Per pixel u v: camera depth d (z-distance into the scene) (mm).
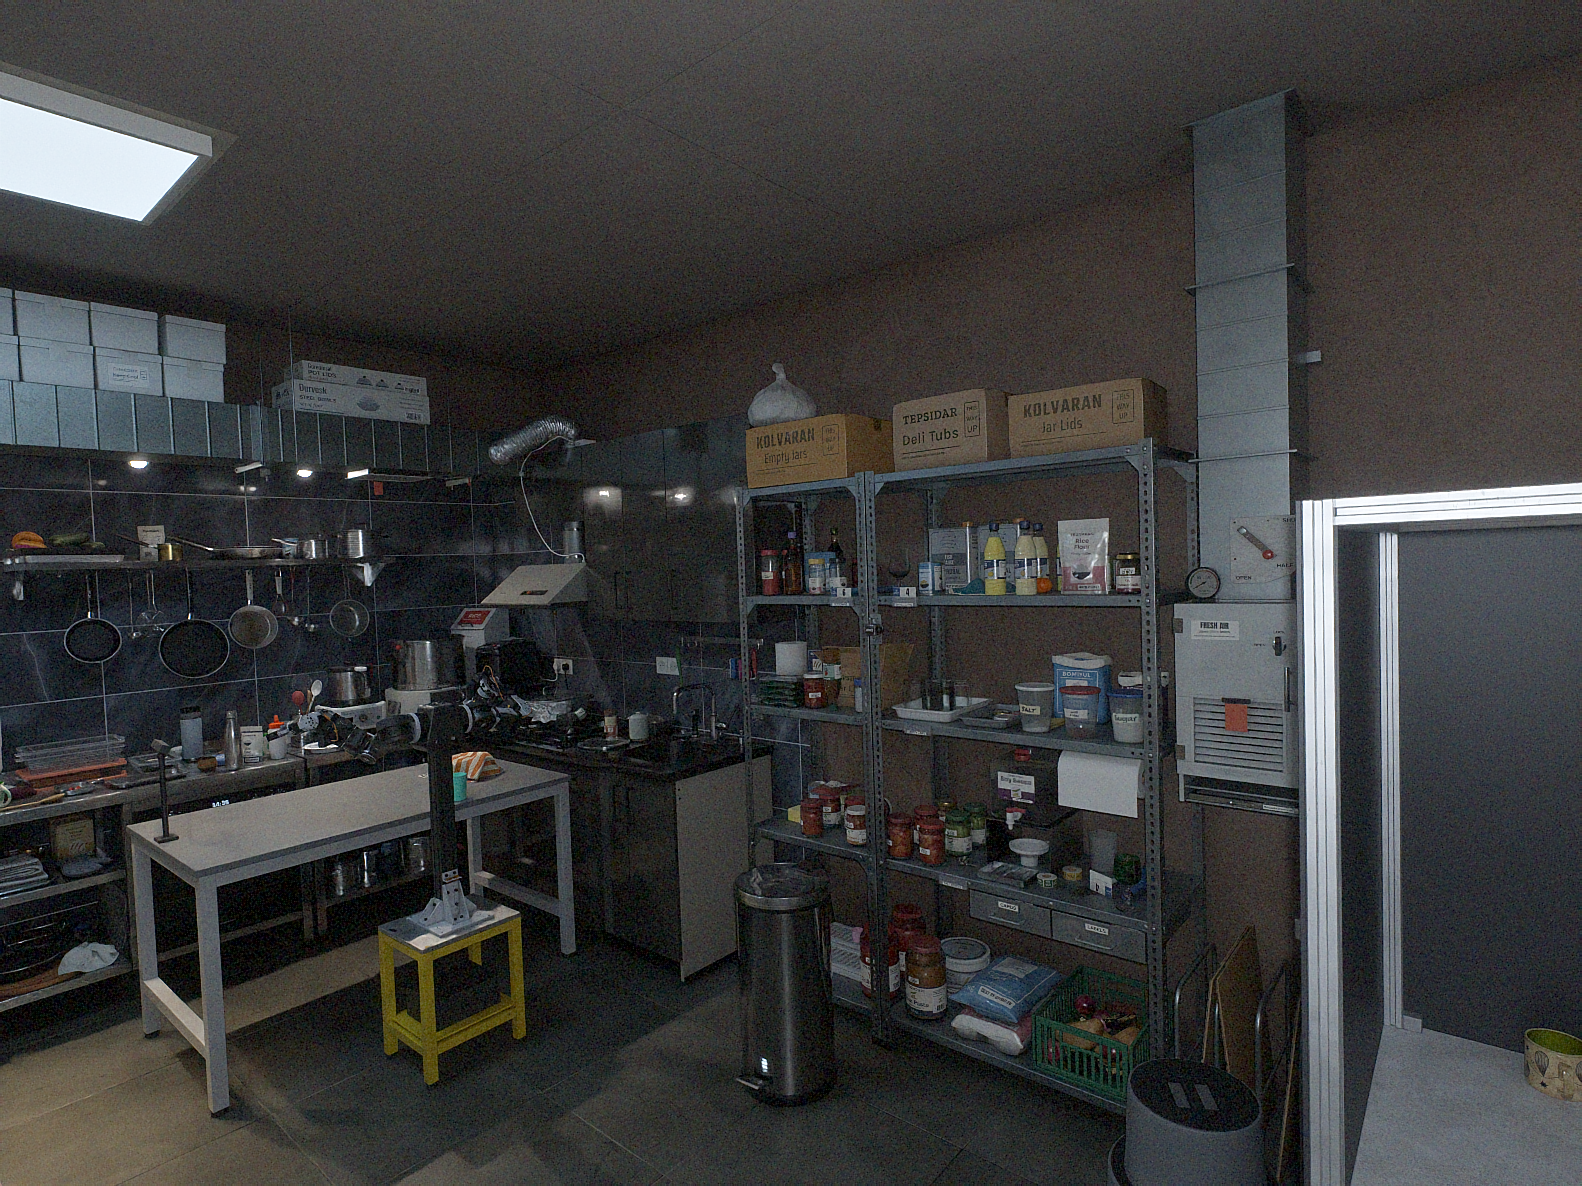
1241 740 2204
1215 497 2303
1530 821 1498
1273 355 2196
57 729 3677
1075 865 2765
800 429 3025
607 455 3953
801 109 2144
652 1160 2412
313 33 1781
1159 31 1874
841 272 3360
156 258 2972
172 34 1768
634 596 3875
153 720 3937
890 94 2089
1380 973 1589
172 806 3504
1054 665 2740
